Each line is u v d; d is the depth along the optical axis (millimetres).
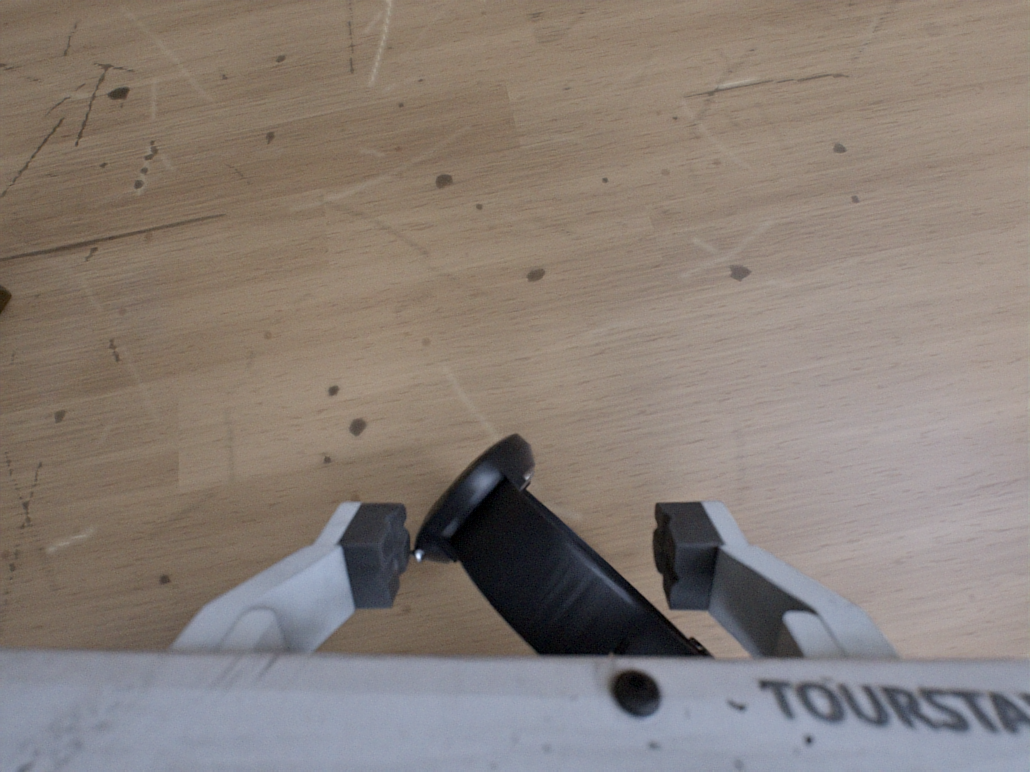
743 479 165
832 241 187
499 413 176
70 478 177
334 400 180
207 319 192
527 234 194
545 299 186
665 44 217
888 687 53
